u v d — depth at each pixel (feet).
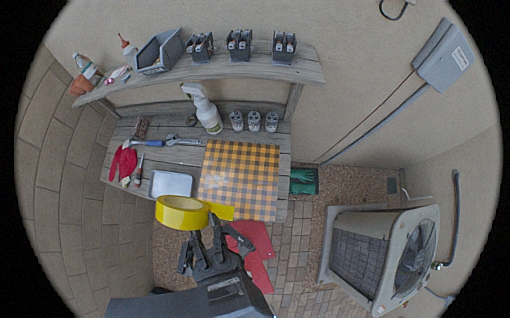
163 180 1.967
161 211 0.635
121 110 2.149
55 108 0.709
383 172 4.820
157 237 4.048
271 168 2.046
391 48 0.796
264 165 2.060
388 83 1.236
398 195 4.466
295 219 4.384
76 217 1.218
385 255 1.618
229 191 1.942
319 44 1.082
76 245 0.960
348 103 1.832
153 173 1.963
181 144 2.183
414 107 1.390
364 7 0.550
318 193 4.553
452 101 0.778
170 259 3.786
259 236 4.180
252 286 0.189
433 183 2.678
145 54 0.858
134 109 2.156
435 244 1.252
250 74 0.935
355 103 1.791
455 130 1.221
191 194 1.863
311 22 0.872
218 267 0.519
